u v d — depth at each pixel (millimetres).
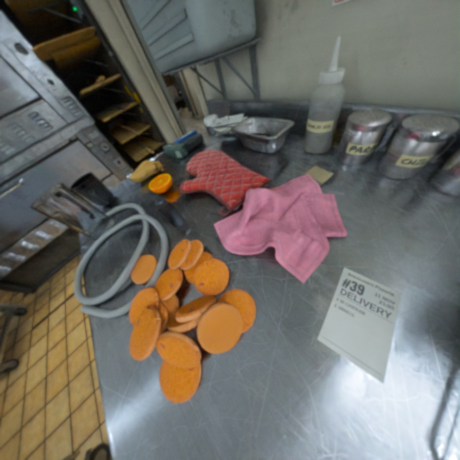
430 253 190
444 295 162
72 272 1602
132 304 235
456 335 141
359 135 268
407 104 267
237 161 440
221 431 147
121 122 1947
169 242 324
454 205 216
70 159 1239
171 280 248
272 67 395
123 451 153
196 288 236
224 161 407
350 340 163
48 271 1638
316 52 310
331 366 156
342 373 150
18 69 847
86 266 349
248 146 449
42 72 919
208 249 289
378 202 254
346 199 275
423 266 184
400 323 160
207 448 142
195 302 209
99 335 242
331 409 137
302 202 276
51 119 1051
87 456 638
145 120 1530
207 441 145
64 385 951
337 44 227
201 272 243
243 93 521
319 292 202
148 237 350
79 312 1274
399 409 125
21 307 1430
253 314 200
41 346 1167
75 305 1329
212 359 188
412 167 244
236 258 264
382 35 233
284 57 359
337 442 124
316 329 179
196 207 367
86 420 811
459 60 196
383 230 225
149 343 166
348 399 138
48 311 1367
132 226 390
